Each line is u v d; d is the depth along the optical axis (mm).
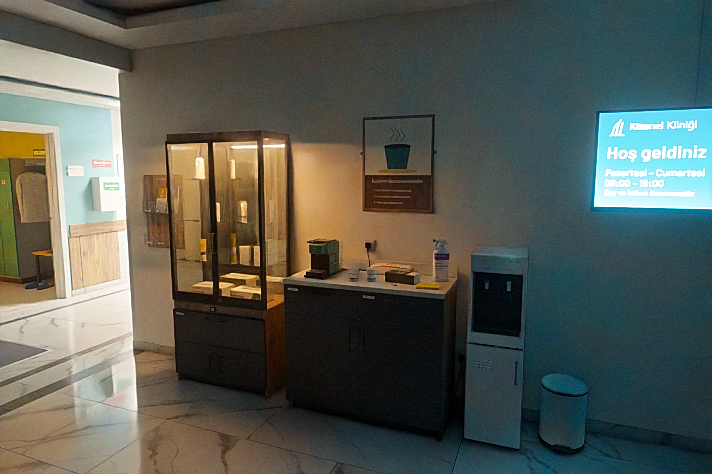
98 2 3191
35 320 5011
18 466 2501
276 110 3401
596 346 2779
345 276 3065
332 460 2558
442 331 2644
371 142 3154
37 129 5471
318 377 2982
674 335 2622
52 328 4750
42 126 5524
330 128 3259
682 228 2552
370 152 3165
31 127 5406
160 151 3843
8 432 2831
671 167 2486
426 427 2745
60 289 5911
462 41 2869
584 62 2638
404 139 3068
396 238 3168
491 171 2891
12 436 2788
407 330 2722
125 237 6729
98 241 6312
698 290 2556
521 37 2744
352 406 2914
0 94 5093
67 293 5915
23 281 6696
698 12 2420
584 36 2623
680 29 2456
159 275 3997
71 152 5896
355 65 3140
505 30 2772
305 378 3019
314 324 2950
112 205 6320
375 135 3138
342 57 3168
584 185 2707
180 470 2469
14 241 6583
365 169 3192
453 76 2912
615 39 2570
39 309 5420
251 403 3195
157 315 4057
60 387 3432
